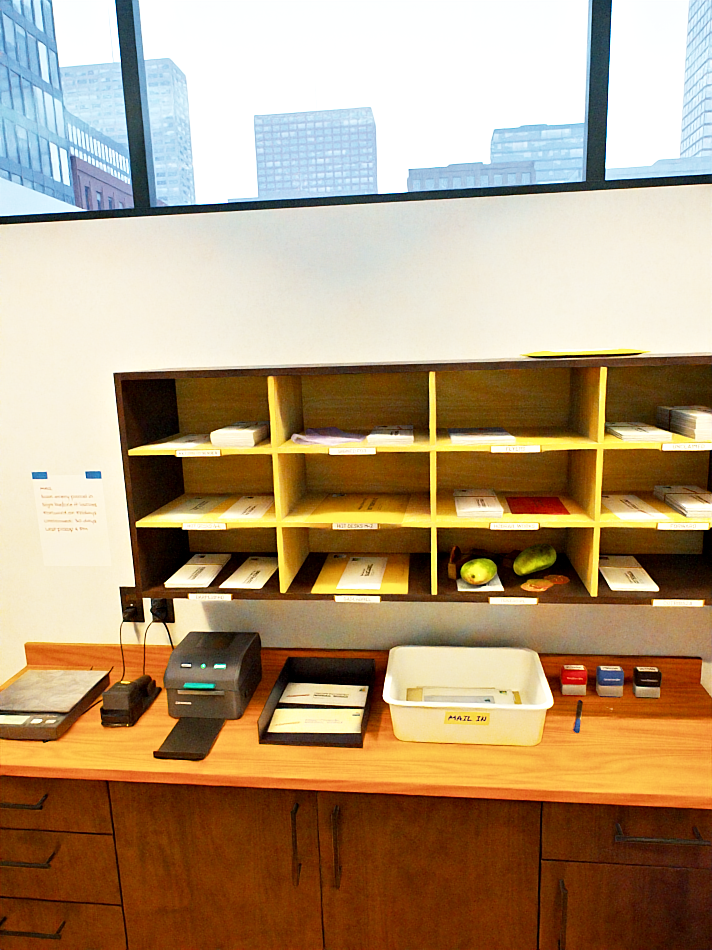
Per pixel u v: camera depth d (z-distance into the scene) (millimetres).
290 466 1627
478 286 1683
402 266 1694
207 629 1965
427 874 1492
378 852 1495
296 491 1694
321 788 1458
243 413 1807
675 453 1699
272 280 1738
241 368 1481
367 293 1717
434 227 1666
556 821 1429
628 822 1410
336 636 1923
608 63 1658
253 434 1531
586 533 1521
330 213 1688
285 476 1572
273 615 1932
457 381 1725
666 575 1594
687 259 1615
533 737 1535
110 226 1758
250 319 1765
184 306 1778
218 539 1891
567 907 1469
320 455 1807
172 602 1953
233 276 1748
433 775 1453
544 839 1441
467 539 1808
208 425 1826
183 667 1698
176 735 1619
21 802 1579
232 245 1732
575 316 1671
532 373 1700
